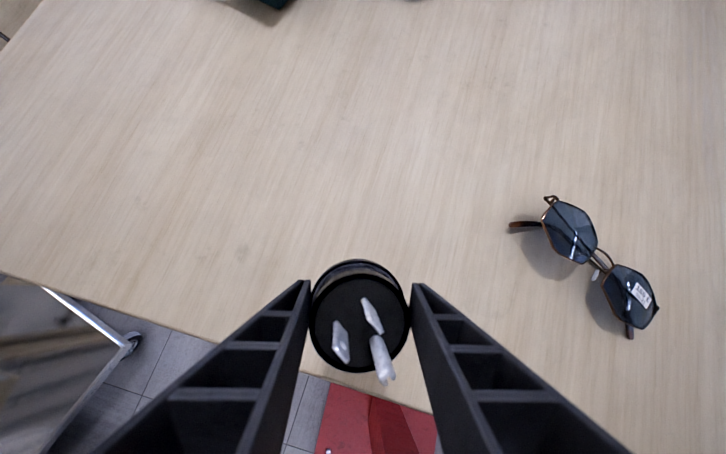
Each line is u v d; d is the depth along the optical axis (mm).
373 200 227
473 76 263
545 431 52
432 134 246
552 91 264
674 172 248
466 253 220
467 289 213
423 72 262
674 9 299
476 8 285
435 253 219
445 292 212
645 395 200
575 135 253
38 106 234
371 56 264
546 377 200
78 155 225
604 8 294
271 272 209
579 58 275
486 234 225
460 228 225
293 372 66
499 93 260
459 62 267
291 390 65
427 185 233
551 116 256
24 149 224
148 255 208
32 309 841
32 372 800
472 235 224
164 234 212
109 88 241
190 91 245
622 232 231
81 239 208
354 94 252
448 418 55
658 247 229
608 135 254
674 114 264
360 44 266
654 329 212
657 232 233
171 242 211
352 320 87
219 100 244
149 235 212
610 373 203
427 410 192
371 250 217
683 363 207
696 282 223
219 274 207
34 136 227
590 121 257
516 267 219
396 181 233
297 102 247
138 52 252
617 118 259
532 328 208
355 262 100
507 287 215
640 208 237
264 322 70
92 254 206
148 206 217
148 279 204
